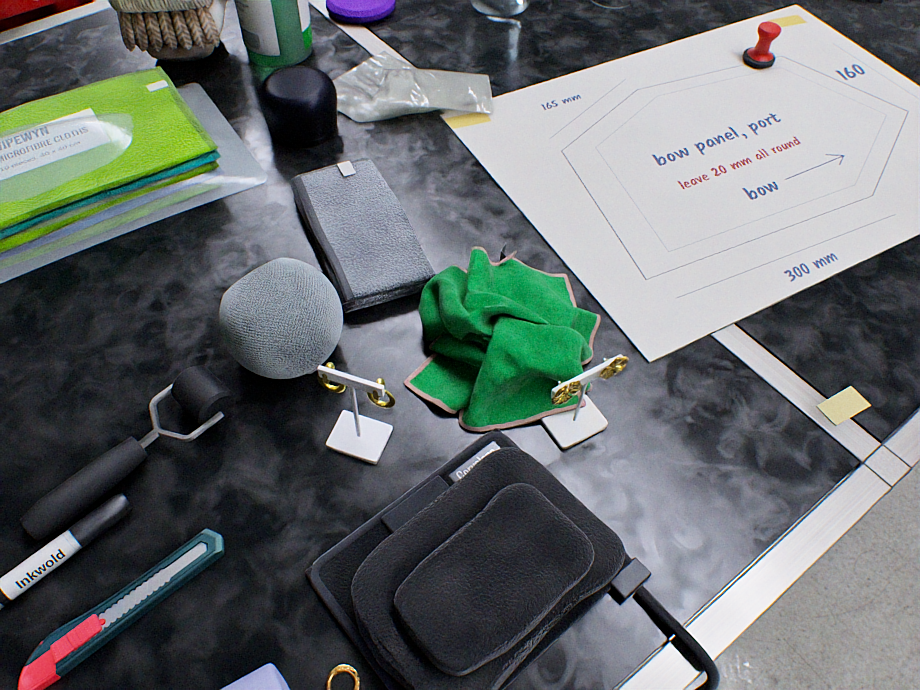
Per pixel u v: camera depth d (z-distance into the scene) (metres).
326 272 0.752
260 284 0.615
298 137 0.853
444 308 0.659
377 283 0.710
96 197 0.750
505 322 0.646
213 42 0.919
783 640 1.330
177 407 0.654
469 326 0.638
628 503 0.605
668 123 0.904
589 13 1.061
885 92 0.952
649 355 0.692
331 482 0.613
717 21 1.054
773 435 0.645
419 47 1.001
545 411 0.648
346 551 0.569
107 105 0.818
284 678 0.521
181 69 0.963
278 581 0.562
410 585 0.506
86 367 0.678
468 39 1.014
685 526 0.594
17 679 0.517
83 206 0.749
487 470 0.574
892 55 1.011
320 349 0.635
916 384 0.680
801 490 0.614
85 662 0.525
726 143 0.882
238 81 0.948
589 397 0.667
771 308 0.732
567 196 0.822
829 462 0.630
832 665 1.304
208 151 0.785
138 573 0.564
